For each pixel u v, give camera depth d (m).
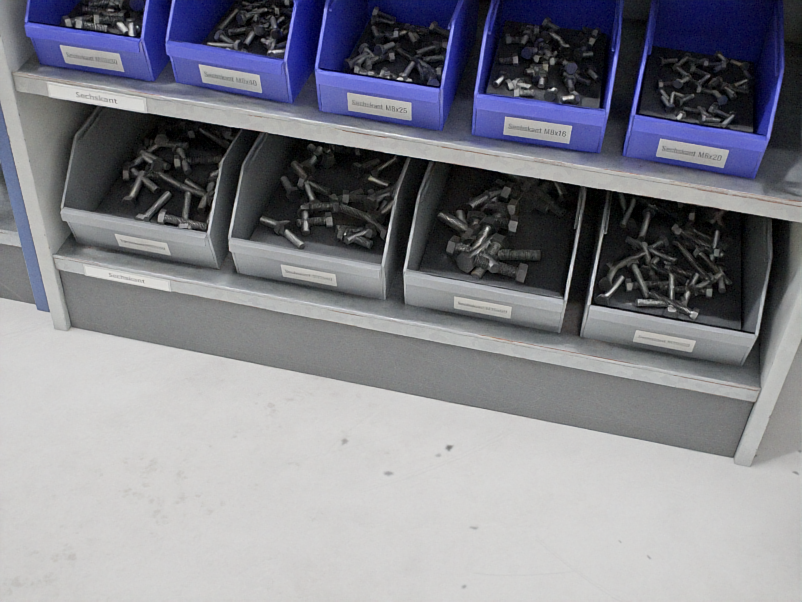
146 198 1.585
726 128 1.186
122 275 1.509
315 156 1.632
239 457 1.453
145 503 1.393
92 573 1.315
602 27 1.386
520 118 1.235
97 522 1.369
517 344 1.429
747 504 1.431
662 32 1.376
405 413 1.522
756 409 1.404
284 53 1.328
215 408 1.514
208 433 1.481
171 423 1.491
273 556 1.343
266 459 1.453
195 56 1.268
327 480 1.432
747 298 1.451
